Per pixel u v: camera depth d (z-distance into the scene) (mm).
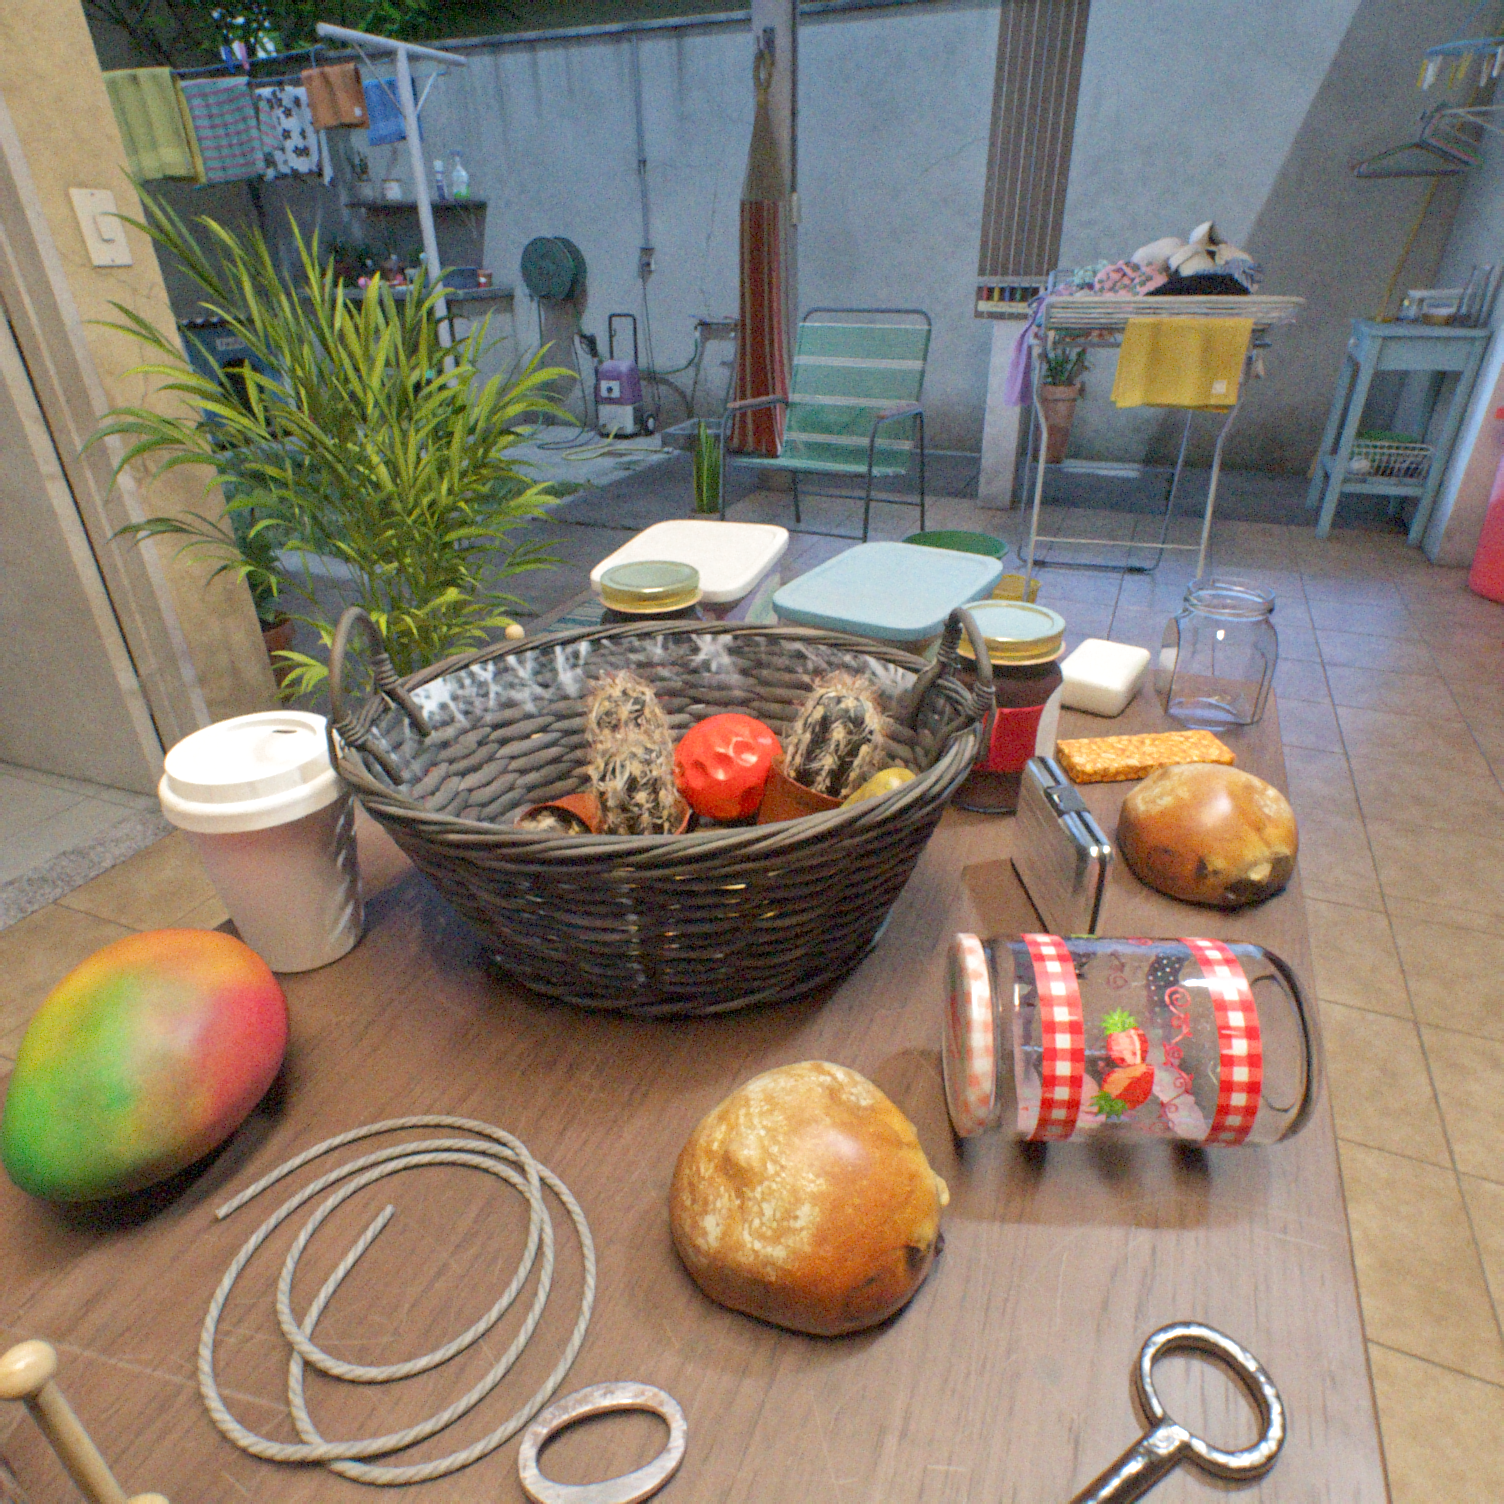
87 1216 391
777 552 845
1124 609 3204
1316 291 4560
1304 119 4307
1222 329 2119
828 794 515
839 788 513
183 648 2026
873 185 5081
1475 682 2655
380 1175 403
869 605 717
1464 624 3039
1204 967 386
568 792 607
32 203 1635
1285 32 4207
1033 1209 387
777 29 3845
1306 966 511
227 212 6528
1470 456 3385
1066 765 696
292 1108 438
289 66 6046
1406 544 3805
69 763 2261
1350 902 1803
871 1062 457
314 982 512
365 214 6300
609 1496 294
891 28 4744
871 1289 331
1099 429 5189
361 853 619
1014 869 593
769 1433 316
